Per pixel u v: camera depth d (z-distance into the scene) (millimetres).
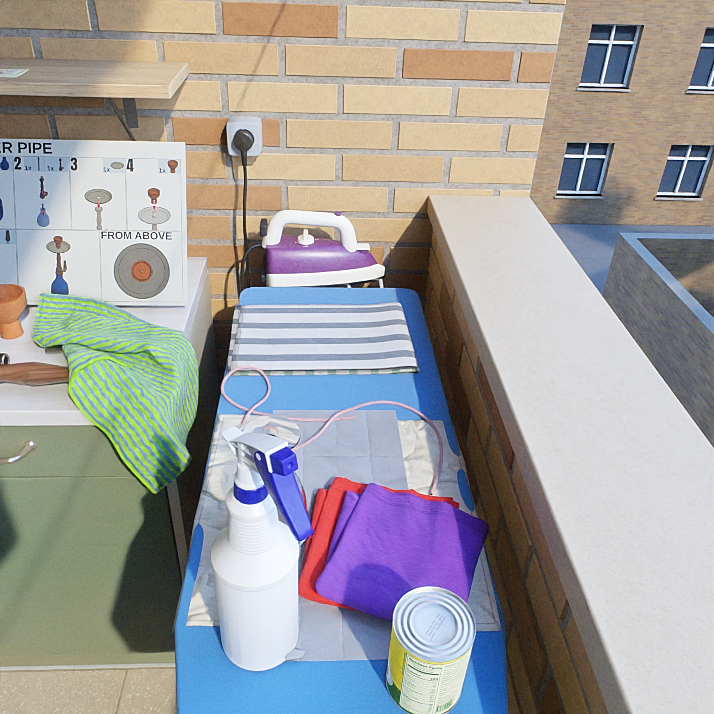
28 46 1235
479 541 812
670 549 644
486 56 1279
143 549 1261
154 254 1252
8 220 1231
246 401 1044
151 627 1395
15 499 1175
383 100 1316
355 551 780
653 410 826
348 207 1436
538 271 1138
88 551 1257
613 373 890
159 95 1106
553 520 674
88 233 1242
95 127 1319
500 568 936
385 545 790
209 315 1524
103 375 1029
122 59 1254
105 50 1244
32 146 1220
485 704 656
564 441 771
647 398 846
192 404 1186
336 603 733
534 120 1353
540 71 1299
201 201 1413
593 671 577
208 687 661
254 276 1517
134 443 1029
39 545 1242
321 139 1352
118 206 1240
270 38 1247
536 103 1332
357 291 1356
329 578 733
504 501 910
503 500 915
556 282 1106
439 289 1386
